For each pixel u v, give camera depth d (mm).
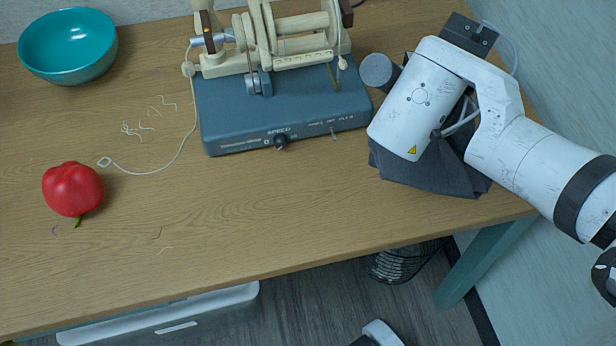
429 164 754
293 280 1444
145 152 791
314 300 1411
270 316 1386
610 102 702
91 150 794
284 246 700
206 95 779
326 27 690
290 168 773
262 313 1391
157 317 1060
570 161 385
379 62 468
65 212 686
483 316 1304
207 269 682
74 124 824
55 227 719
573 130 793
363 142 800
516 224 867
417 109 461
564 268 899
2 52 917
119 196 747
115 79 879
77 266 686
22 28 916
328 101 770
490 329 1277
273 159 782
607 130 720
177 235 711
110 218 727
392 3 988
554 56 802
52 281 675
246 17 653
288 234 710
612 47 678
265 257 691
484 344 1332
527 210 730
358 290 1426
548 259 944
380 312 1391
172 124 822
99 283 672
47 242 706
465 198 737
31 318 647
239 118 753
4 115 835
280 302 1408
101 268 684
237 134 740
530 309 1055
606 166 369
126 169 774
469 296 1372
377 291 1424
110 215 729
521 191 414
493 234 940
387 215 726
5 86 871
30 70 813
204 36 650
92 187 695
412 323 1373
